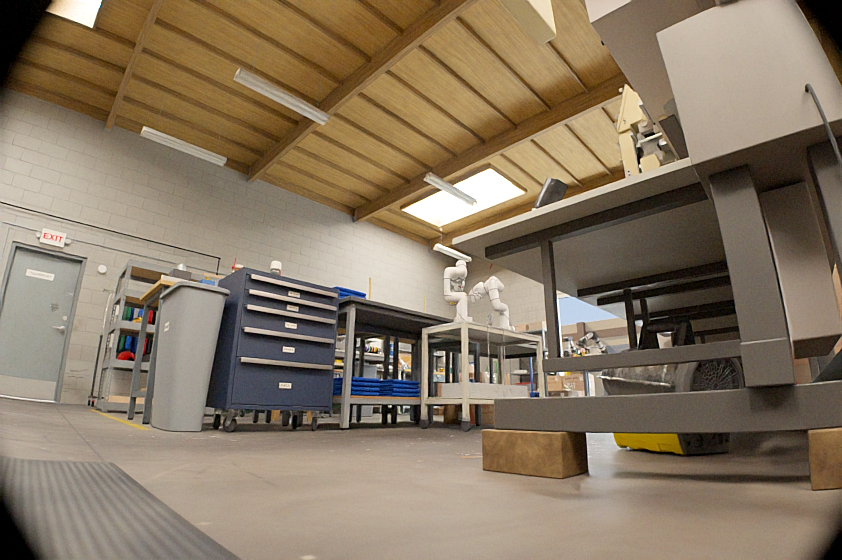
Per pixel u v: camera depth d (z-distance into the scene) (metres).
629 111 1.691
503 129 6.573
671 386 1.179
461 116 6.285
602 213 1.211
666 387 1.208
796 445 1.187
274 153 6.821
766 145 0.701
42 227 5.066
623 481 0.822
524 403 1.009
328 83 5.607
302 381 2.386
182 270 2.660
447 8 4.212
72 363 5.098
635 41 1.041
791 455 0.987
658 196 1.103
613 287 1.907
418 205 9.565
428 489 0.777
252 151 7.033
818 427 0.601
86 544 0.336
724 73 0.763
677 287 1.925
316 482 0.823
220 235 6.996
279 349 2.321
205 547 0.380
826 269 0.734
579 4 4.328
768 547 0.365
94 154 5.698
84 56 4.696
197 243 6.684
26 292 4.901
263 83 4.606
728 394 0.714
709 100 0.778
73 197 5.416
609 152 7.093
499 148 6.584
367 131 6.593
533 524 0.532
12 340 4.679
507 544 0.452
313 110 5.089
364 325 3.501
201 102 5.866
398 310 2.968
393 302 9.652
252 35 4.754
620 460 1.153
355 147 7.072
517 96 5.838
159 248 6.226
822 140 0.664
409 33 4.633
